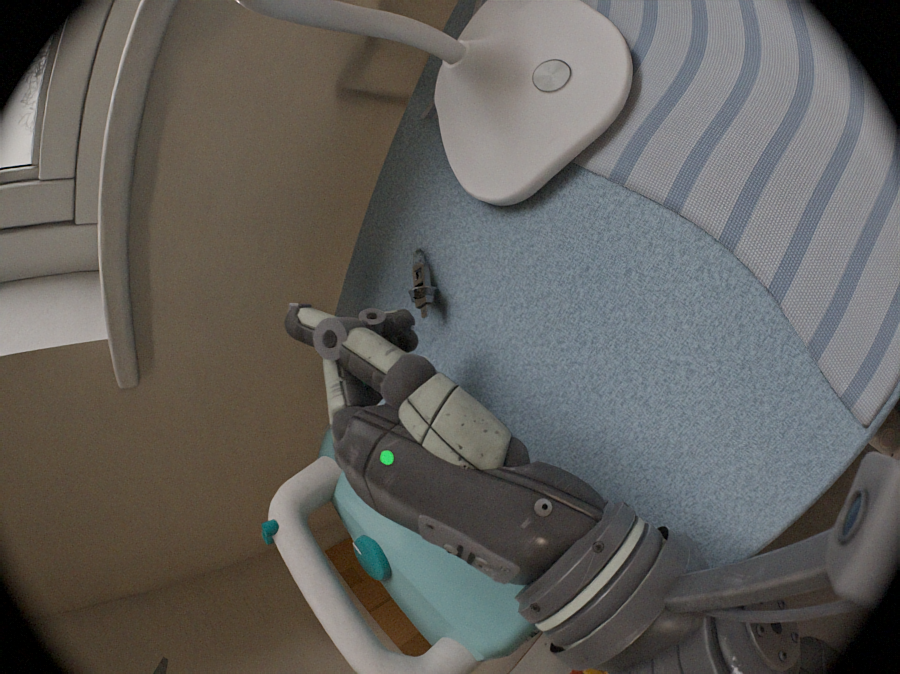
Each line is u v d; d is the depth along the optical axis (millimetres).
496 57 142
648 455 151
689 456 136
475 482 105
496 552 99
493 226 198
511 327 199
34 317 168
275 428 459
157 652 335
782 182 88
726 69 89
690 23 90
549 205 172
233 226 257
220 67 159
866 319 68
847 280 74
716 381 126
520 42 142
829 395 85
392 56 240
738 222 108
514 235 189
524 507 99
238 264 283
